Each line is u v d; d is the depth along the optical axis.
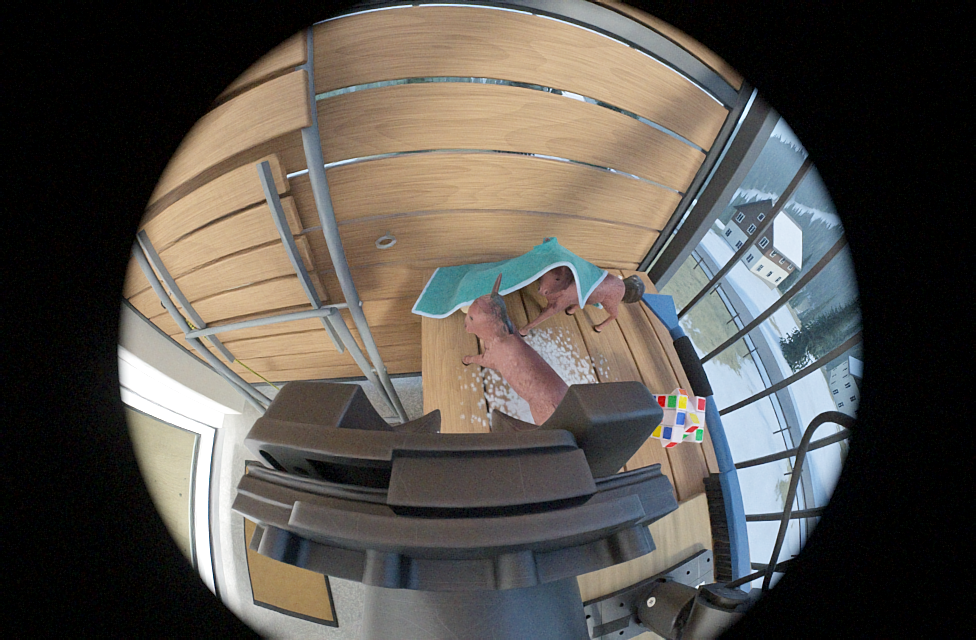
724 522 0.182
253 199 0.170
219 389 0.572
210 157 0.101
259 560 0.411
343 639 0.338
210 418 0.571
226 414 0.659
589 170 0.283
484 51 0.137
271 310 0.300
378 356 0.397
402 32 0.104
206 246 0.179
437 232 0.354
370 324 0.528
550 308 0.288
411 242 0.361
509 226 0.364
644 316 0.379
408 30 0.103
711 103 0.152
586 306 0.373
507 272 0.263
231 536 0.422
